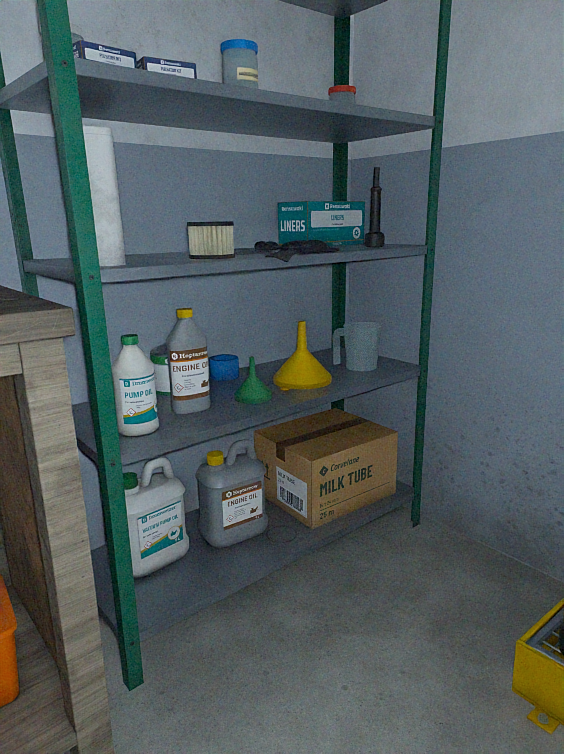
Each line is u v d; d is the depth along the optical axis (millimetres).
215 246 1228
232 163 1595
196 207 1550
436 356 1768
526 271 1492
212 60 1494
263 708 1200
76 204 961
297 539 1580
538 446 1562
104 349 1046
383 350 1935
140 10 1352
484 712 1185
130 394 1180
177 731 1153
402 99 1687
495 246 1546
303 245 1407
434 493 1884
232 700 1221
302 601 1522
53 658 1120
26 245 1287
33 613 1199
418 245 1624
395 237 1802
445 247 1667
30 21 1214
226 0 1486
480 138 1522
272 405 1396
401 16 1639
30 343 779
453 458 1794
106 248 1082
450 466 1810
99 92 1053
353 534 1835
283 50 1628
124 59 1056
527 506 1625
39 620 1162
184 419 1310
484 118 1503
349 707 1199
